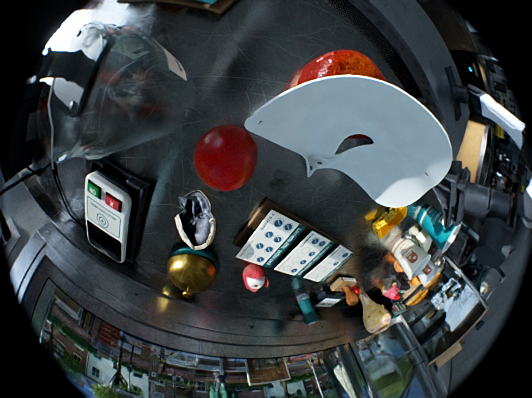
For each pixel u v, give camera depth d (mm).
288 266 238
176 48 105
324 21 108
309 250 229
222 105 147
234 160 117
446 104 232
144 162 156
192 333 186
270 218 191
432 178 90
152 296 194
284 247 217
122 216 141
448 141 52
